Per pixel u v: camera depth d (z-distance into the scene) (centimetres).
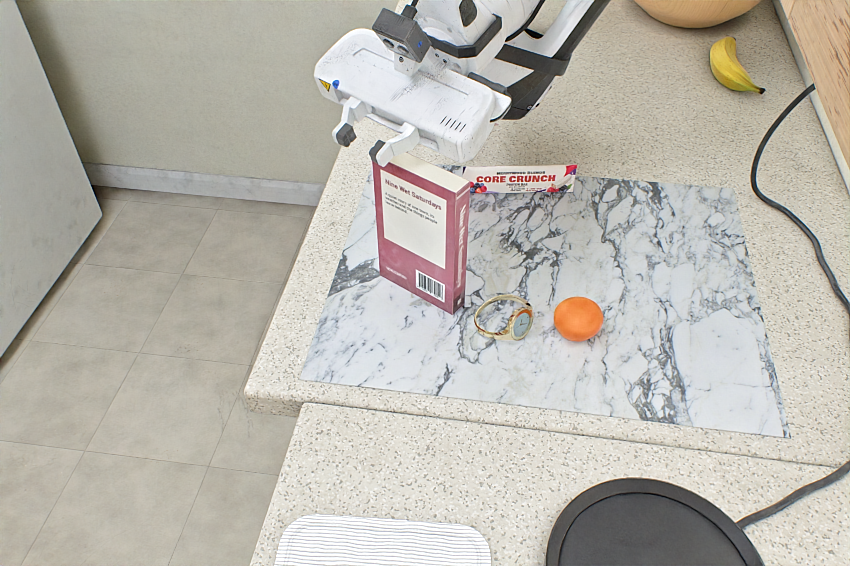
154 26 208.5
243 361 198.0
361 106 76.8
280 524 67.2
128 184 249.8
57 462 176.8
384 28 70.2
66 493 171.1
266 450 178.7
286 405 78.0
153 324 207.5
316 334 83.0
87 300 214.2
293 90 216.2
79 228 222.2
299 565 64.1
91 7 207.4
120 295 215.5
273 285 218.2
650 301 86.4
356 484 69.9
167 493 170.9
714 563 62.9
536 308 85.7
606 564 62.8
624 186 101.7
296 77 213.0
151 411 186.9
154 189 249.6
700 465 71.3
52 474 174.6
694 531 64.9
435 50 79.4
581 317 79.6
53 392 191.2
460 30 74.0
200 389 191.6
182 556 160.3
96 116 233.4
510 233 95.0
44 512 167.8
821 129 111.4
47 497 170.4
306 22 200.8
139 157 242.5
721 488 69.6
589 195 100.4
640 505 66.6
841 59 29.3
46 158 203.7
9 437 181.8
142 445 179.9
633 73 123.3
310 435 73.8
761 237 94.4
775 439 73.3
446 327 83.7
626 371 79.2
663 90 119.5
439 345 81.8
